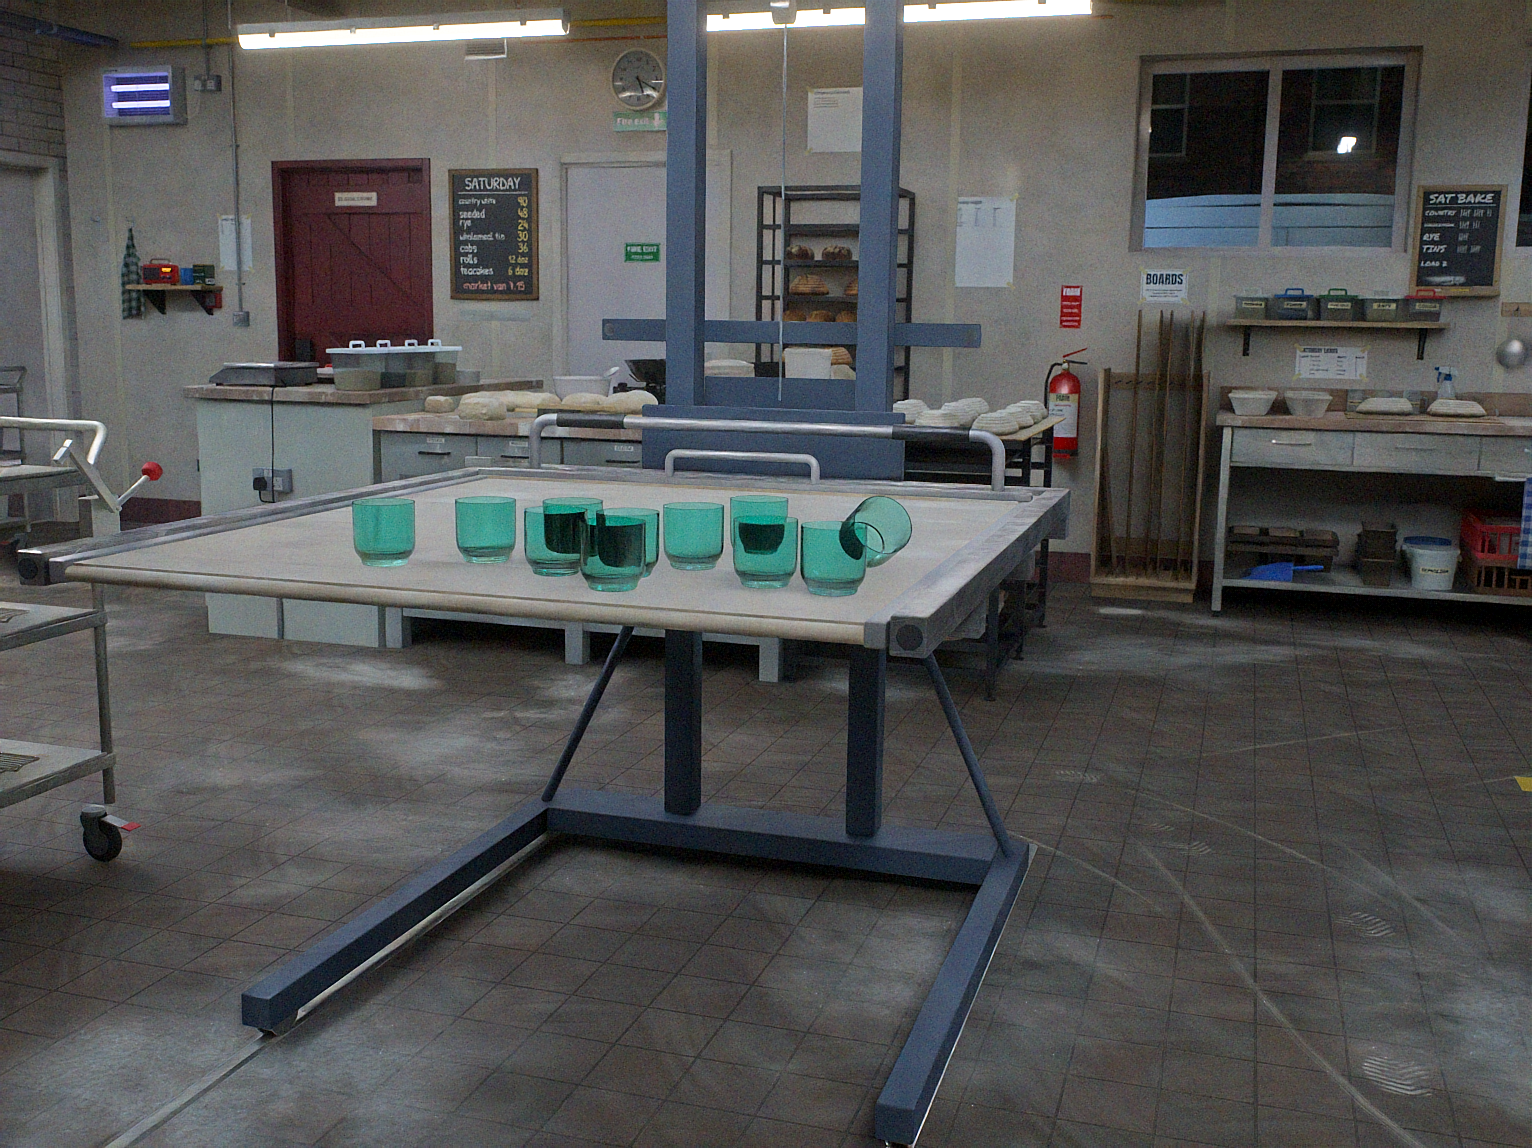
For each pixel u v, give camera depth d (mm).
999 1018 2772
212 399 5811
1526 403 6639
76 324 8931
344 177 8336
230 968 2936
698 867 3509
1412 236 6698
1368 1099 2501
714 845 3493
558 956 3012
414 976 2912
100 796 3957
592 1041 2662
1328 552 6694
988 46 7123
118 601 6582
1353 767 4376
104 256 8802
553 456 5407
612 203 7836
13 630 3169
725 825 3498
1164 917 3253
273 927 3134
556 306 7972
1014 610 5699
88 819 3467
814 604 1927
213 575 2091
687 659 3508
